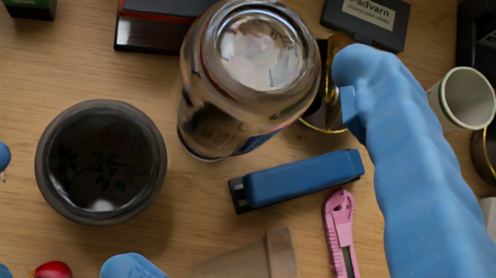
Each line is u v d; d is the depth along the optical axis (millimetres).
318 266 478
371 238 500
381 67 146
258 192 427
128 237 441
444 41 592
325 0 556
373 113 130
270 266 367
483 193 550
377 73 146
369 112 131
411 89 129
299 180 446
